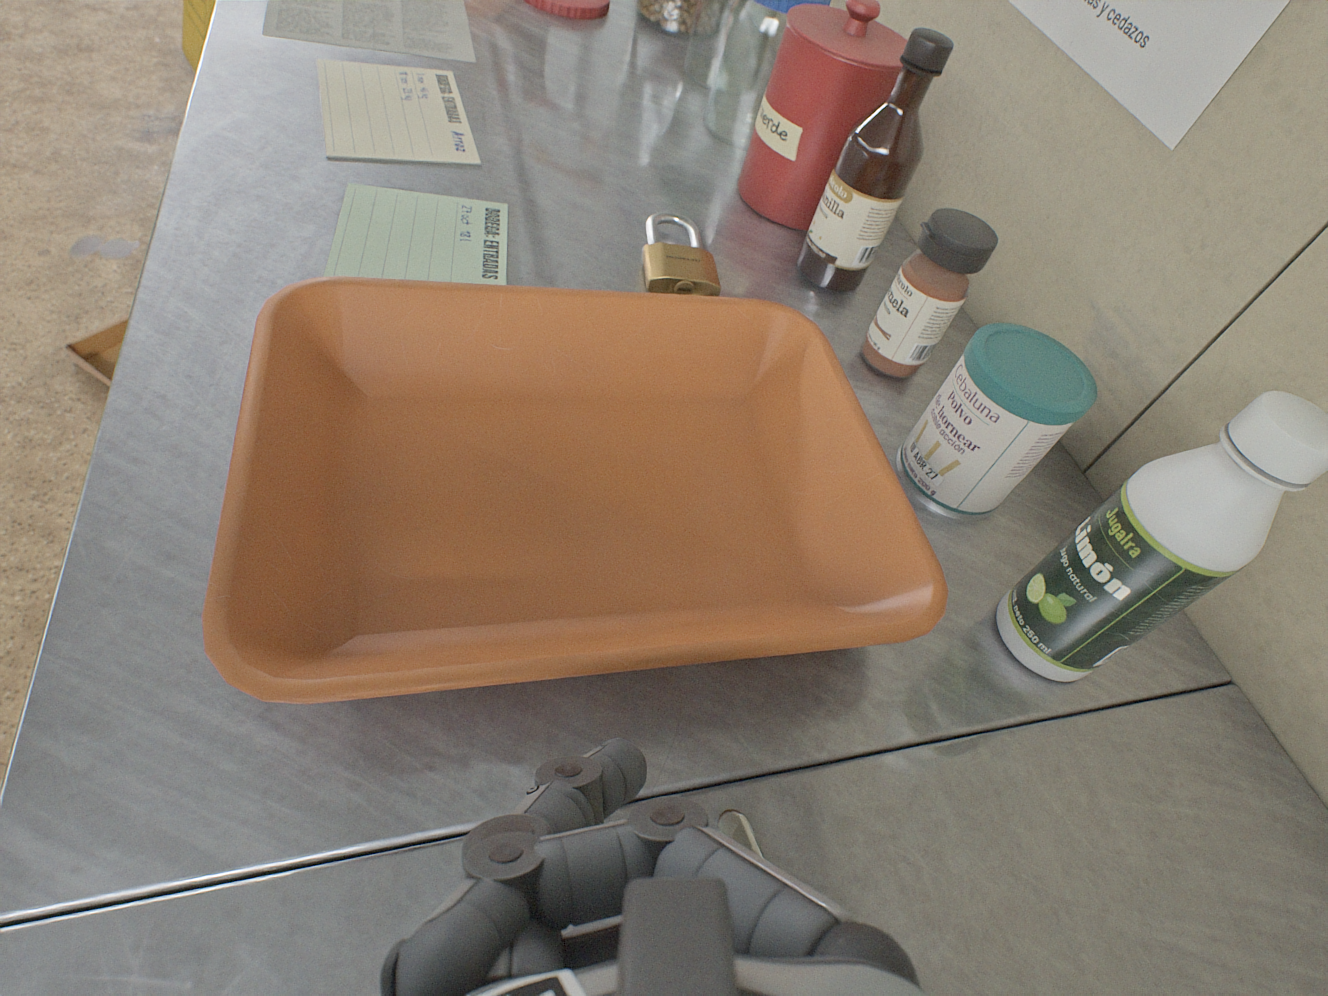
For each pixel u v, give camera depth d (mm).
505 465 384
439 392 403
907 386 509
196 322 401
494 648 301
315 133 540
